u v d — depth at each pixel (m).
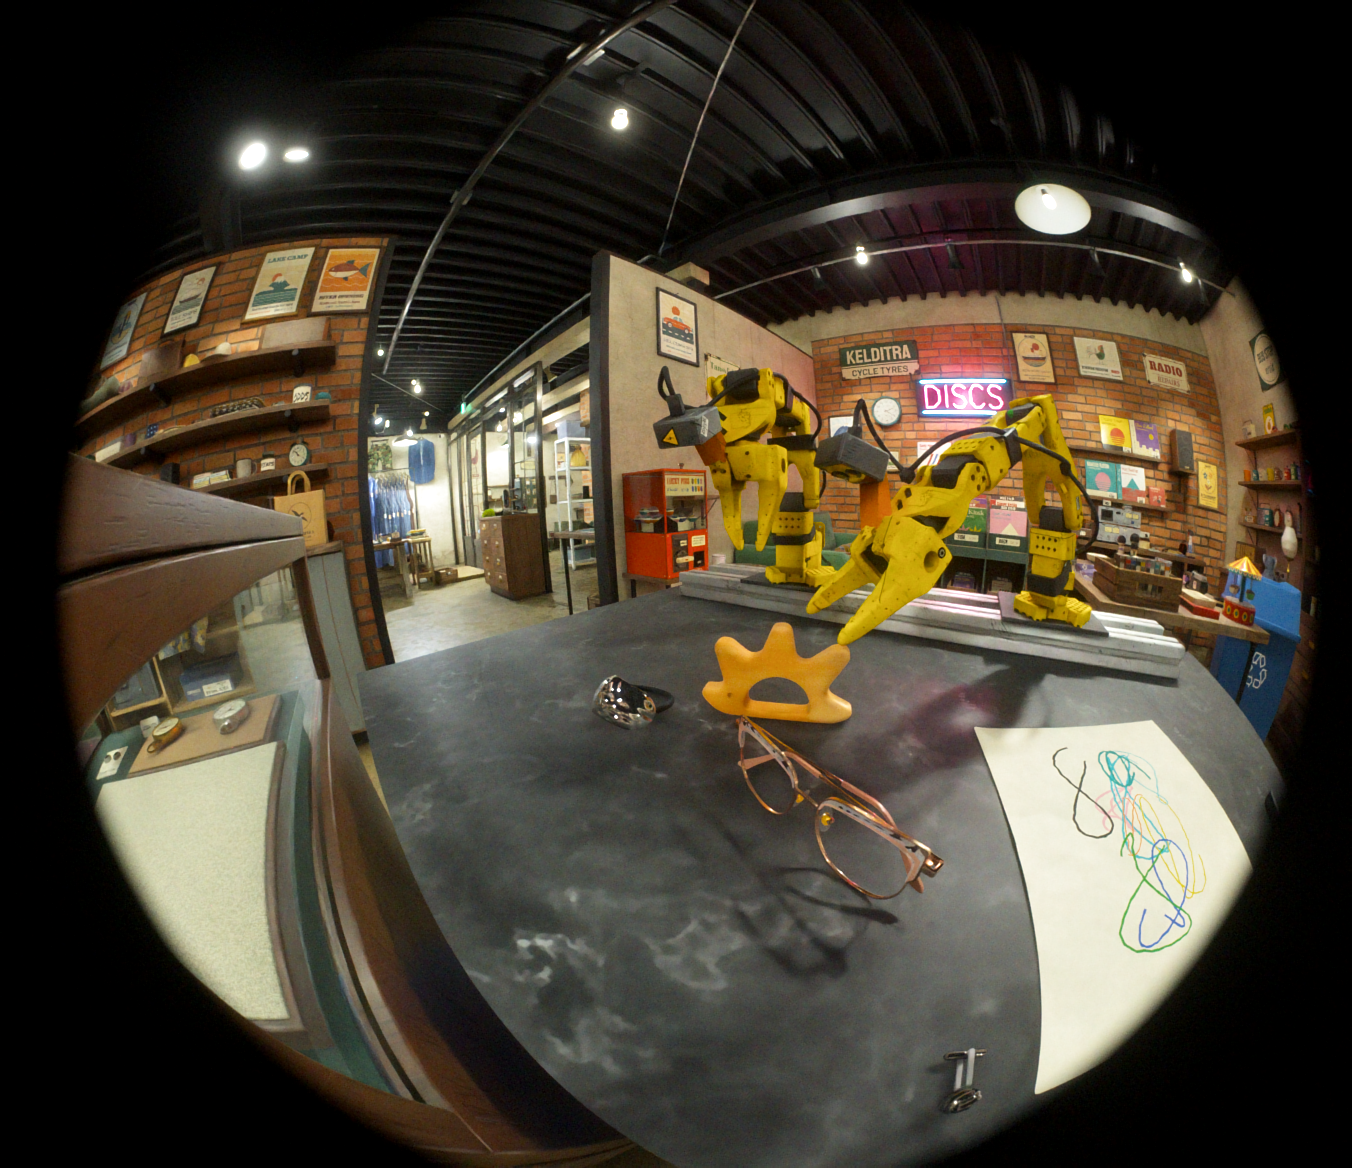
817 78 0.515
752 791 0.210
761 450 0.335
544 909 0.129
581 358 4.486
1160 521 1.487
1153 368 1.144
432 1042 0.050
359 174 0.632
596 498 1.967
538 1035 0.065
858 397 3.274
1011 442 0.231
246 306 0.606
